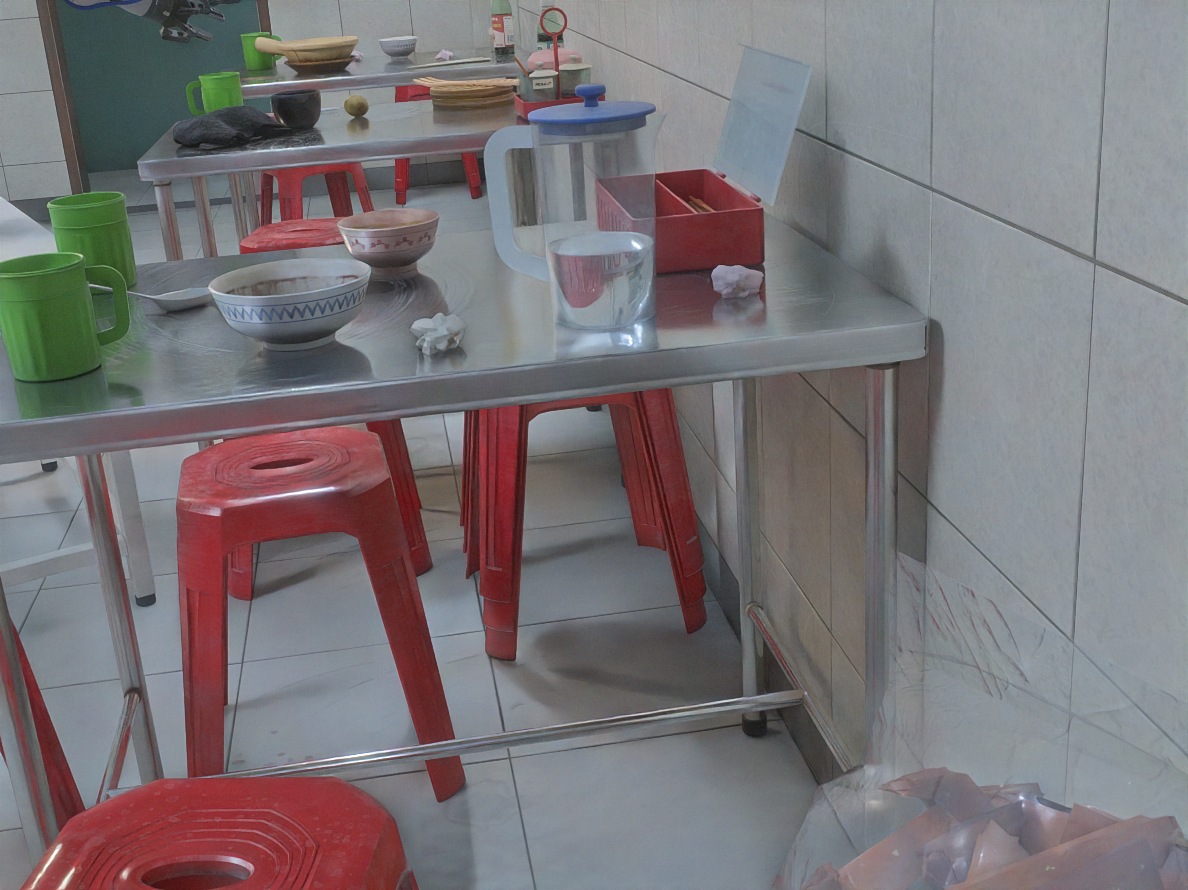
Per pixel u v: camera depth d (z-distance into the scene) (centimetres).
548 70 274.0
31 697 164.8
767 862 177.9
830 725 167.6
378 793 197.7
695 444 249.9
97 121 756.9
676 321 134.5
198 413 121.1
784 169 175.7
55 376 129.1
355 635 242.5
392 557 187.9
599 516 283.6
